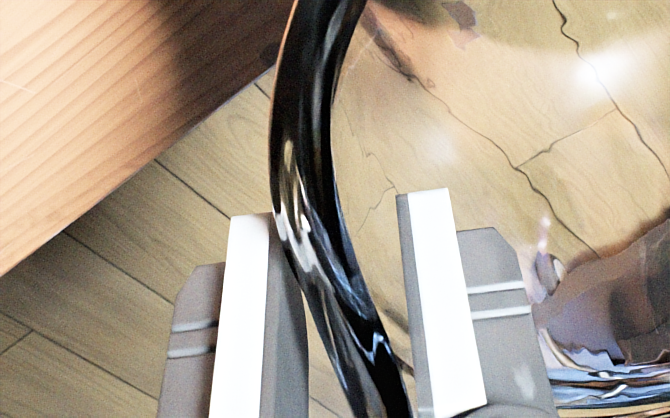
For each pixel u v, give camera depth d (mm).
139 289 1624
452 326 109
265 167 1500
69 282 1583
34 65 385
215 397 106
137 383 1784
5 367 1688
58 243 1524
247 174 1502
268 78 1391
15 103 394
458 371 104
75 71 390
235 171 1494
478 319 115
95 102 401
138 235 1544
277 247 124
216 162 1475
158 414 111
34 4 367
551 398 105
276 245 124
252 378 107
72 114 403
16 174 418
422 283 115
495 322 114
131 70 394
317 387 1895
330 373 1873
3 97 392
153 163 1454
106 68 391
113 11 375
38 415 1789
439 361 105
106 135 413
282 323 117
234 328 113
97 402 1797
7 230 437
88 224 1509
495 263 122
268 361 109
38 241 445
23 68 385
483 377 108
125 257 1570
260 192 1532
